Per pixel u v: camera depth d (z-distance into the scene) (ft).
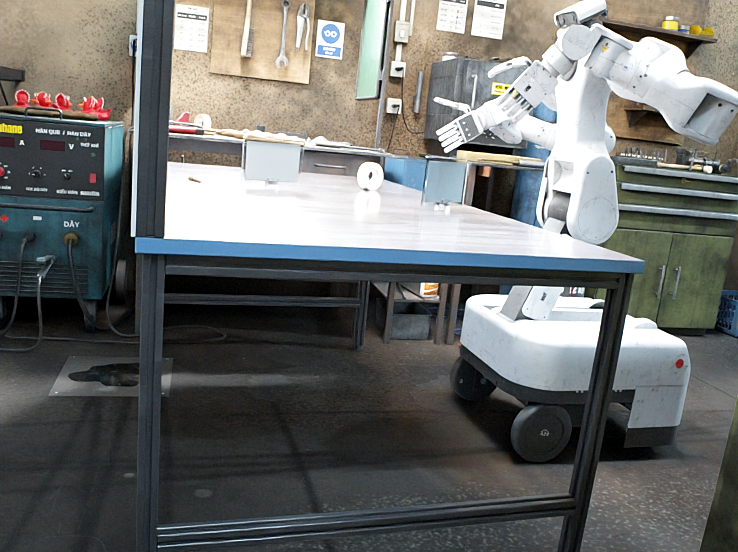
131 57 10.025
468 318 7.098
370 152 8.782
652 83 4.963
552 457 6.324
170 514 4.898
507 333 6.280
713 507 3.326
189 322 9.495
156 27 2.918
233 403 6.950
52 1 9.591
